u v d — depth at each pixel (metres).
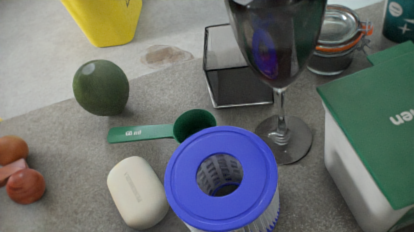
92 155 0.460
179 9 2.046
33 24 2.288
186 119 0.427
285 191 0.379
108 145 0.464
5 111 1.873
